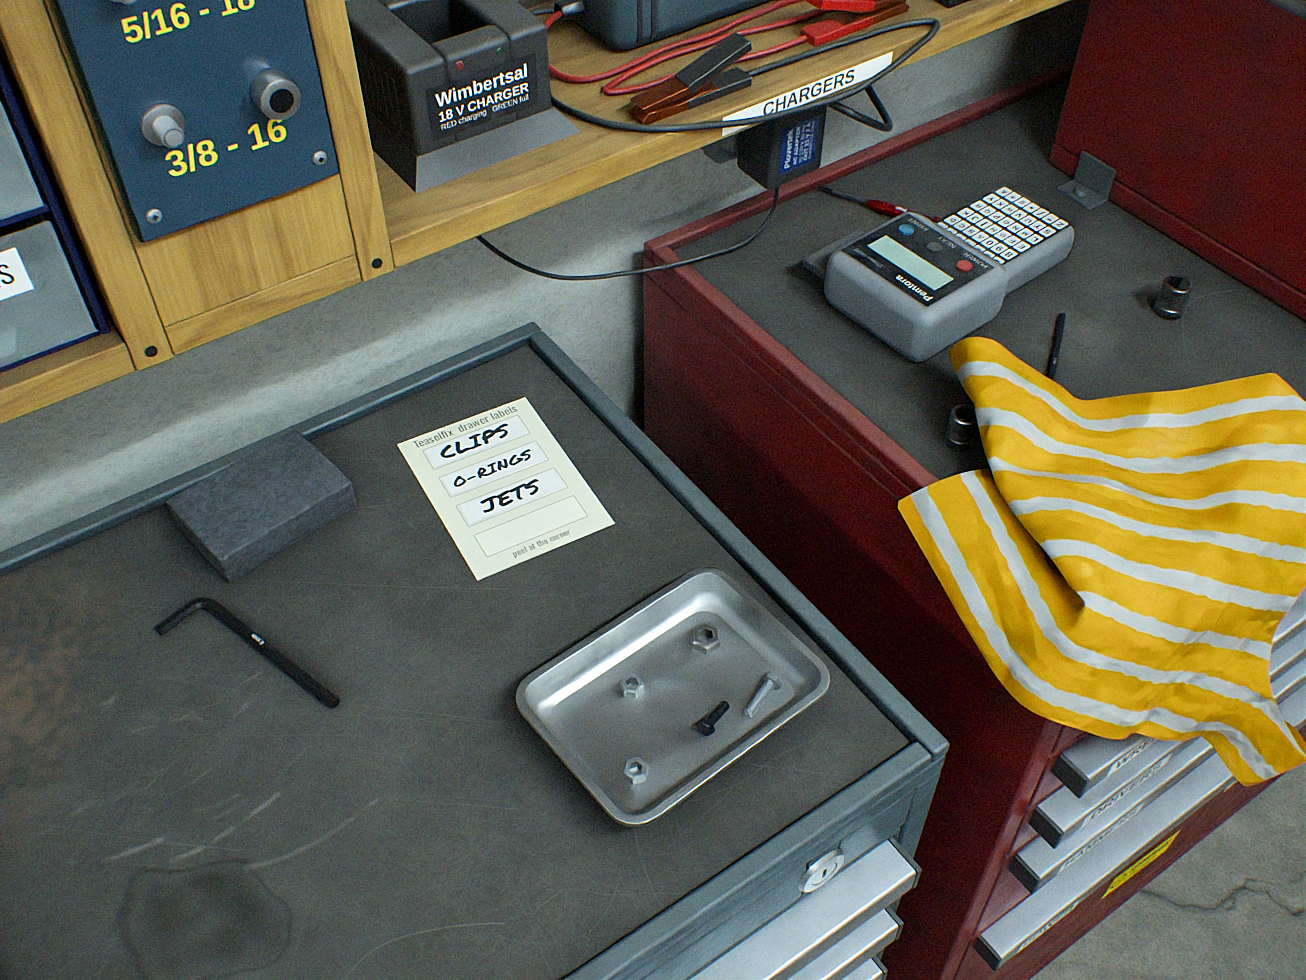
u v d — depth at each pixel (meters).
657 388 1.104
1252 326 0.955
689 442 1.097
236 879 0.691
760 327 0.943
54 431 0.841
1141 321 0.959
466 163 0.693
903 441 0.873
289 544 0.845
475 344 1.017
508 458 0.901
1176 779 1.068
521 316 1.027
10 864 0.697
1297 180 0.912
